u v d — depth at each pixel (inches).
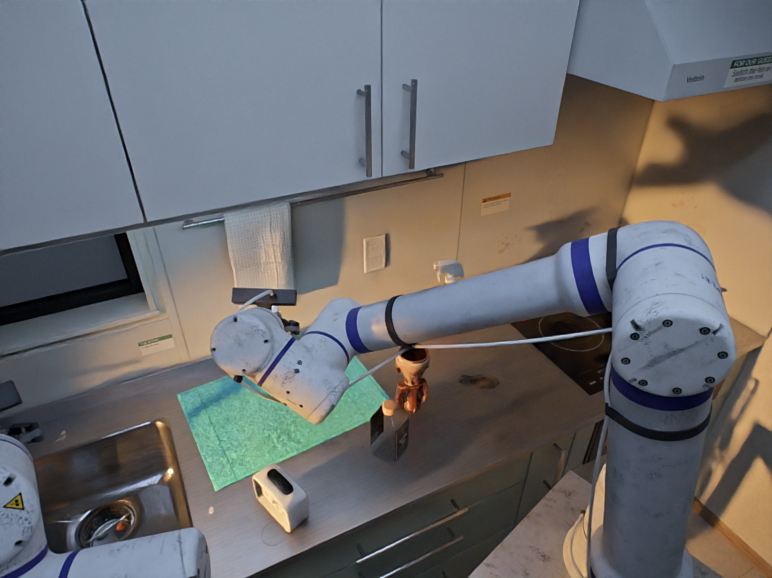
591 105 67.81
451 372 61.53
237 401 57.25
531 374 61.41
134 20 29.98
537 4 41.24
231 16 32.09
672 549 30.37
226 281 56.72
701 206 70.49
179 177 35.55
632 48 39.91
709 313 21.38
